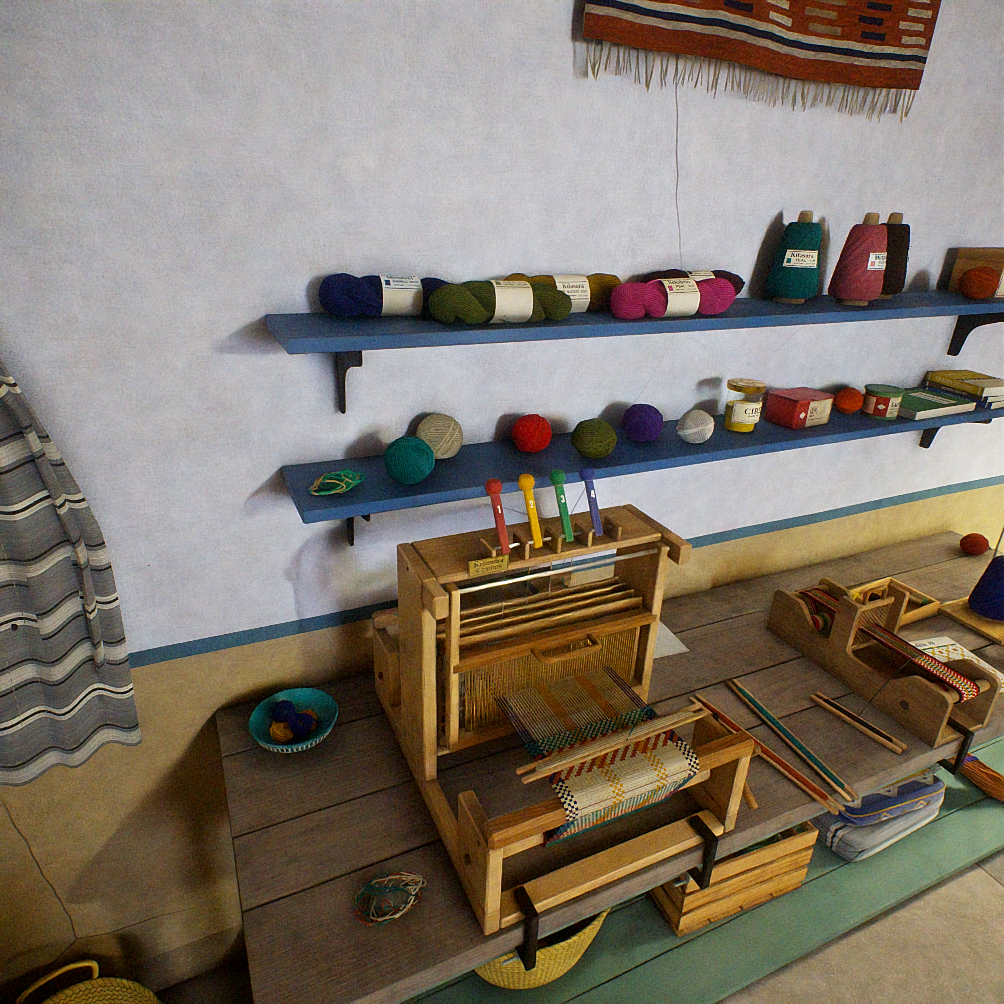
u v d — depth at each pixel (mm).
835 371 1868
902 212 1747
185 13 1009
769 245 1612
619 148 1365
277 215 1156
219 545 1332
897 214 1632
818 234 1514
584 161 1345
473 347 1396
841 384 1898
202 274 1142
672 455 1454
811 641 1681
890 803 1870
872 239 1512
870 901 1761
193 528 1298
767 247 1612
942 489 2299
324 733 1338
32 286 1055
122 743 1359
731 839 1220
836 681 1623
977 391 1874
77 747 1294
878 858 1876
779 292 1557
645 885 1158
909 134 1660
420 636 1123
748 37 1332
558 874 1116
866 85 1494
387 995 977
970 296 1714
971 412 1838
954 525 2416
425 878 1123
